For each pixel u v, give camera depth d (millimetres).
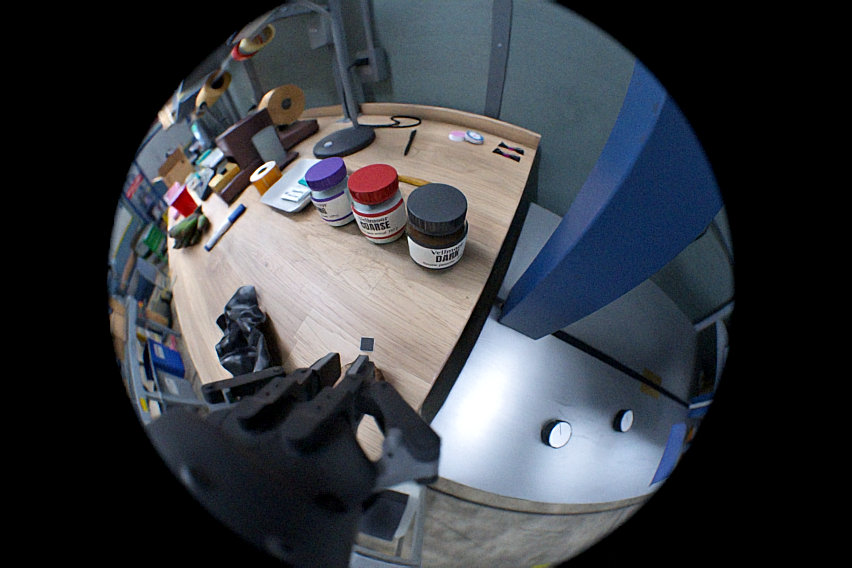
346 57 308
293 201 309
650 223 71
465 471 226
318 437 54
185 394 704
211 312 225
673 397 190
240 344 188
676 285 340
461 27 195
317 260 256
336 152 360
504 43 199
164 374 586
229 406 60
